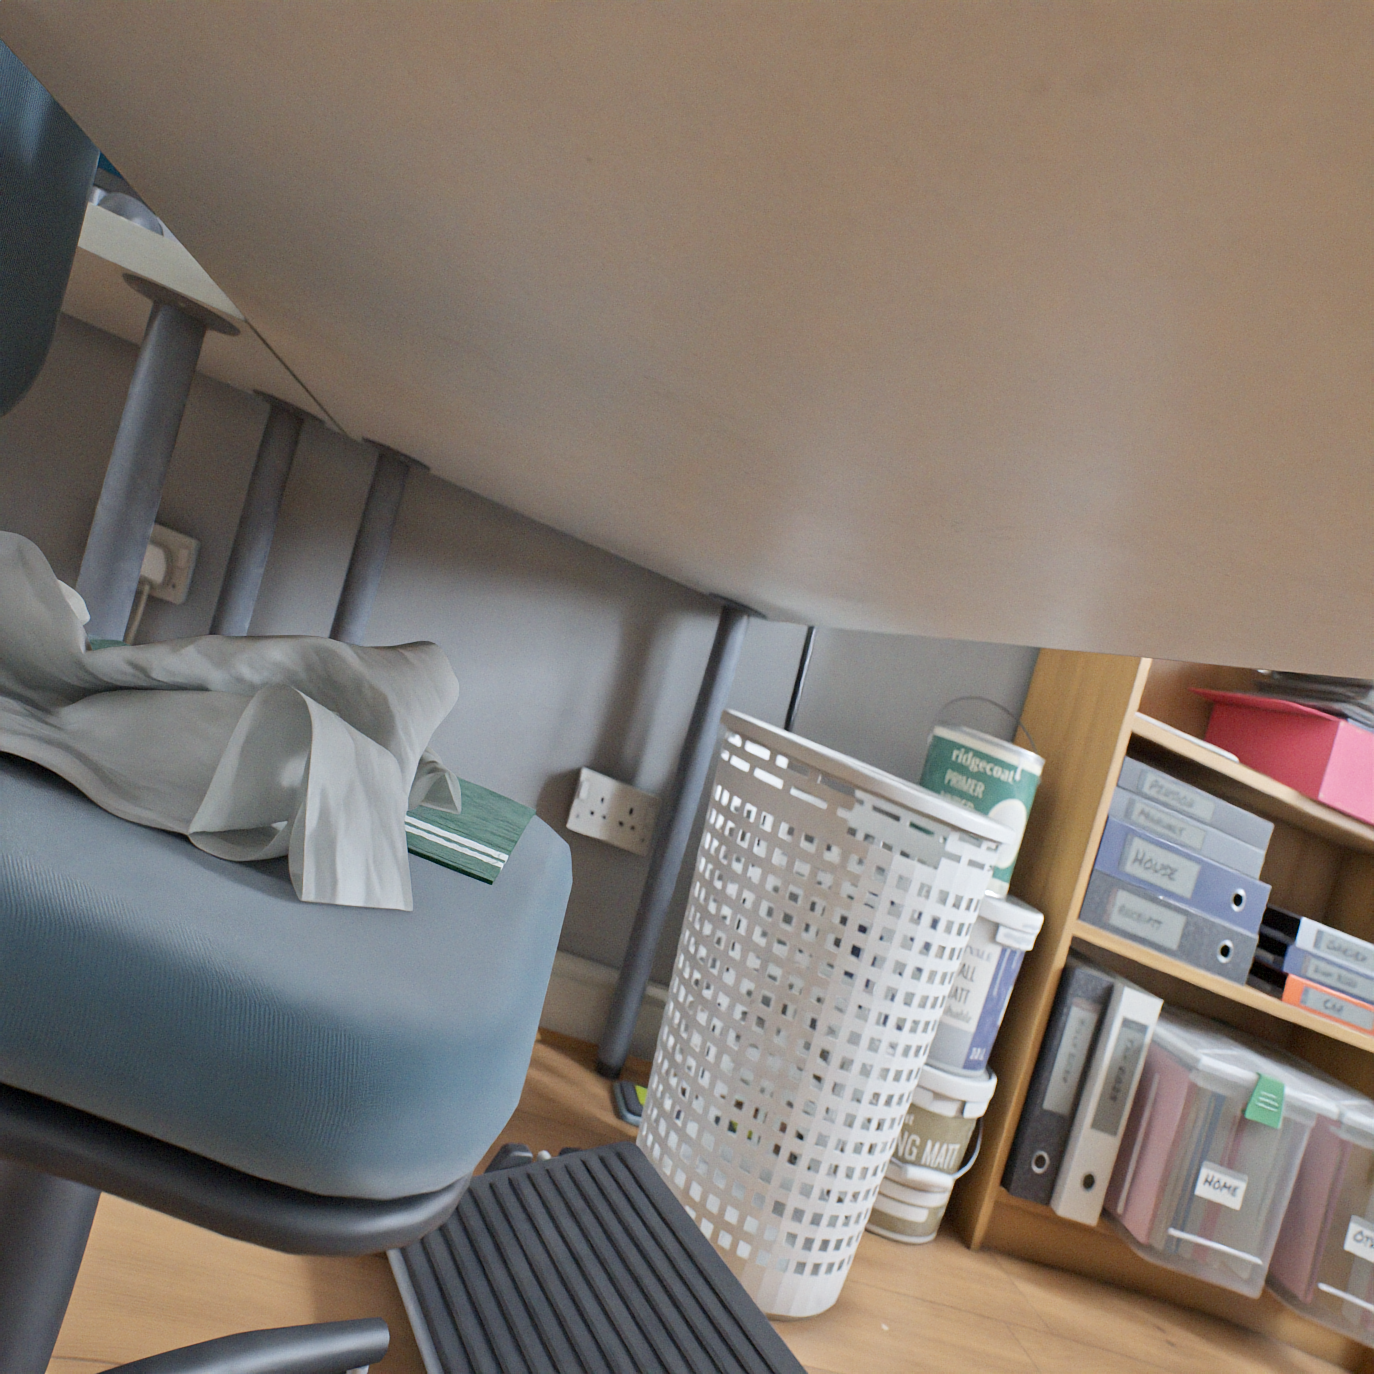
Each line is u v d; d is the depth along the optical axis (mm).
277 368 1091
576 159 320
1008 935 1435
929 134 234
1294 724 1656
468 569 1588
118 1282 824
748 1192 1116
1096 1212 1518
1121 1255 1602
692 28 231
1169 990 1880
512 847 589
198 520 1502
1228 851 1584
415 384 839
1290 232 217
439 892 459
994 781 1486
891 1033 1116
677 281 385
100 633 909
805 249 316
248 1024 304
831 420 475
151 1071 298
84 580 903
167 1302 823
